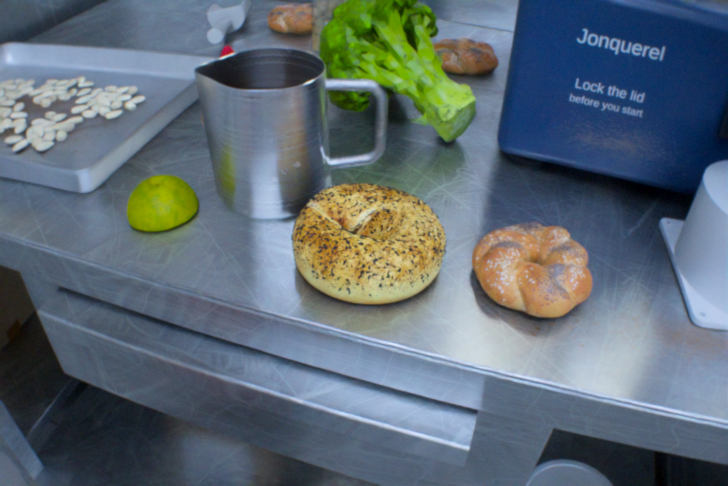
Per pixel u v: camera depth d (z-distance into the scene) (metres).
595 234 0.476
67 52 0.710
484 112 0.644
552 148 0.516
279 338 0.408
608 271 0.439
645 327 0.393
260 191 0.455
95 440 1.068
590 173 0.553
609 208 0.507
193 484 1.015
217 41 0.745
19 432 0.930
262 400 0.412
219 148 0.452
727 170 0.422
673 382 0.354
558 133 0.505
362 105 0.615
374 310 0.399
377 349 0.383
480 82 0.710
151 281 0.419
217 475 1.033
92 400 1.142
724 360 0.368
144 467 1.033
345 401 0.400
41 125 0.578
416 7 0.554
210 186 0.509
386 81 0.558
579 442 1.111
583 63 0.461
